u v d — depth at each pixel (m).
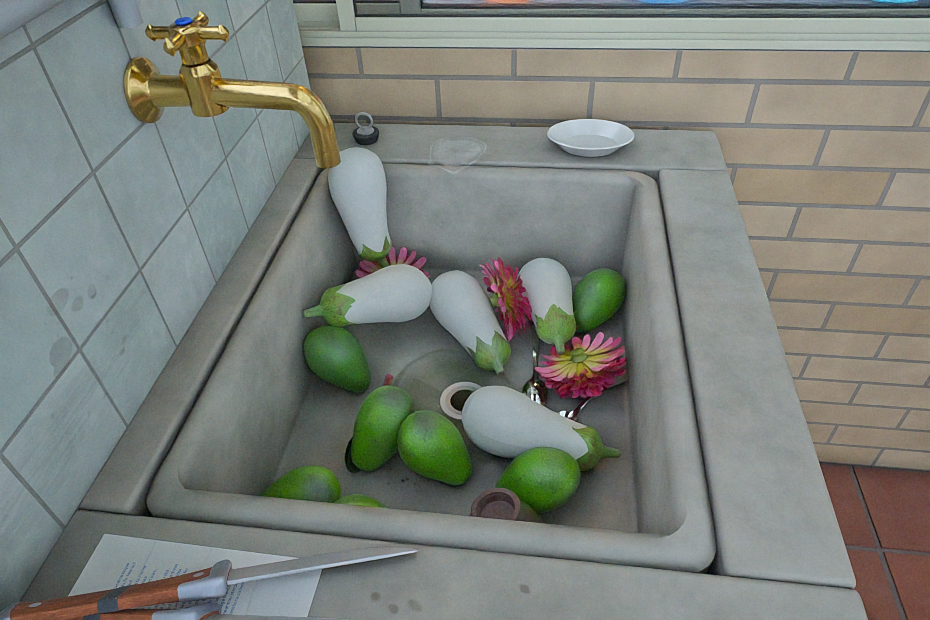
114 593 0.444
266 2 0.819
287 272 0.756
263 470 0.714
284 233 0.811
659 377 0.618
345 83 1.001
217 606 0.457
